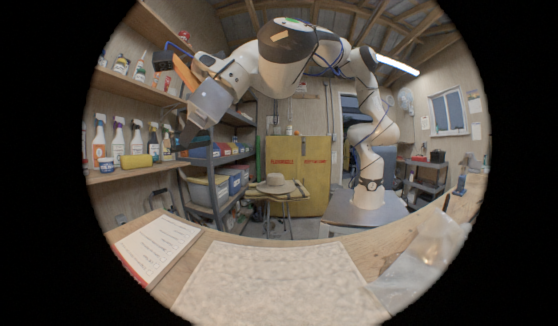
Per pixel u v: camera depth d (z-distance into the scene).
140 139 0.393
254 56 0.216
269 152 1.572
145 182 0.435
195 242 0.149
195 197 0.819
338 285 0.082
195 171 1.005
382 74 1.739
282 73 0.194
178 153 0.794
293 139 1.564
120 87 0.184
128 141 0.330
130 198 0.286
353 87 1.977
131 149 0.328
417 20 0.462
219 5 0.773
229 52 1.497
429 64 0.818
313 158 1.552
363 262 0.114
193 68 0.171
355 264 0.115
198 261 0.107
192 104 0.131
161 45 0.398
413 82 1.294
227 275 0.097
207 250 0.137
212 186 0.737
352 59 0.370
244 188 1.382
